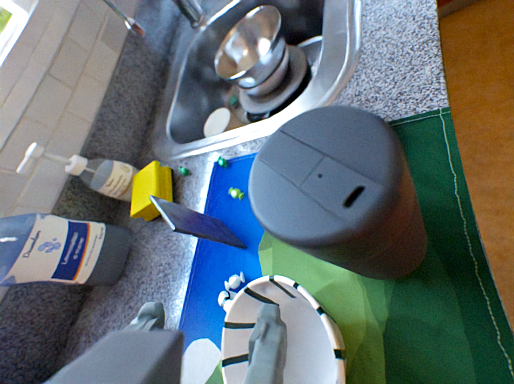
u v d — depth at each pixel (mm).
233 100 717
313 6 572
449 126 244
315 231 106
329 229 103
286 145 133
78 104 540
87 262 413
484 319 189
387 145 103
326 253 115
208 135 548
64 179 502
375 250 122
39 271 371
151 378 79
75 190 496
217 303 314
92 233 428
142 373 80
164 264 400
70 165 449
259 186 134
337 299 240
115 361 87
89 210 510
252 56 644
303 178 119
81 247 410
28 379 433
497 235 848
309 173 118
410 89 279
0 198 436
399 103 279
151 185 432
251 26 611
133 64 633
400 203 105
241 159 390
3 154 446
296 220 113
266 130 378
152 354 89
